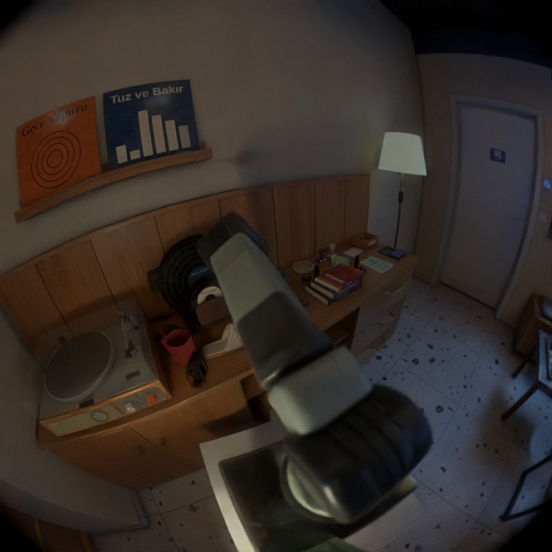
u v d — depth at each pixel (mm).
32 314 502
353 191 1222
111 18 255
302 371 182
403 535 358
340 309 808
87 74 348
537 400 567
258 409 1062
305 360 192
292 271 1088
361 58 877
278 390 177
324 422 157
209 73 586
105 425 408
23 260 451
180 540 440
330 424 159
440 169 1600
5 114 204
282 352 198
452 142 1354
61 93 326
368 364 1406
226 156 778
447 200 1664
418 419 135
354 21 714
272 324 231
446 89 1113
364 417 153
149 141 570
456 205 1679
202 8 403
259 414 1033
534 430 410
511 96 594
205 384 566
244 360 641
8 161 297
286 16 566
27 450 223
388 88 1096
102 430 391
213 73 593
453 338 1414
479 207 1470
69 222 536
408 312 1805
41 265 493
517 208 1089
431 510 421
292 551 122
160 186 689
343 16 669
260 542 138
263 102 751
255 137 806
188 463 680
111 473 462
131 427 460
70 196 462
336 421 160
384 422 140
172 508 608
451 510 358
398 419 139
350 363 190
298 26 621
